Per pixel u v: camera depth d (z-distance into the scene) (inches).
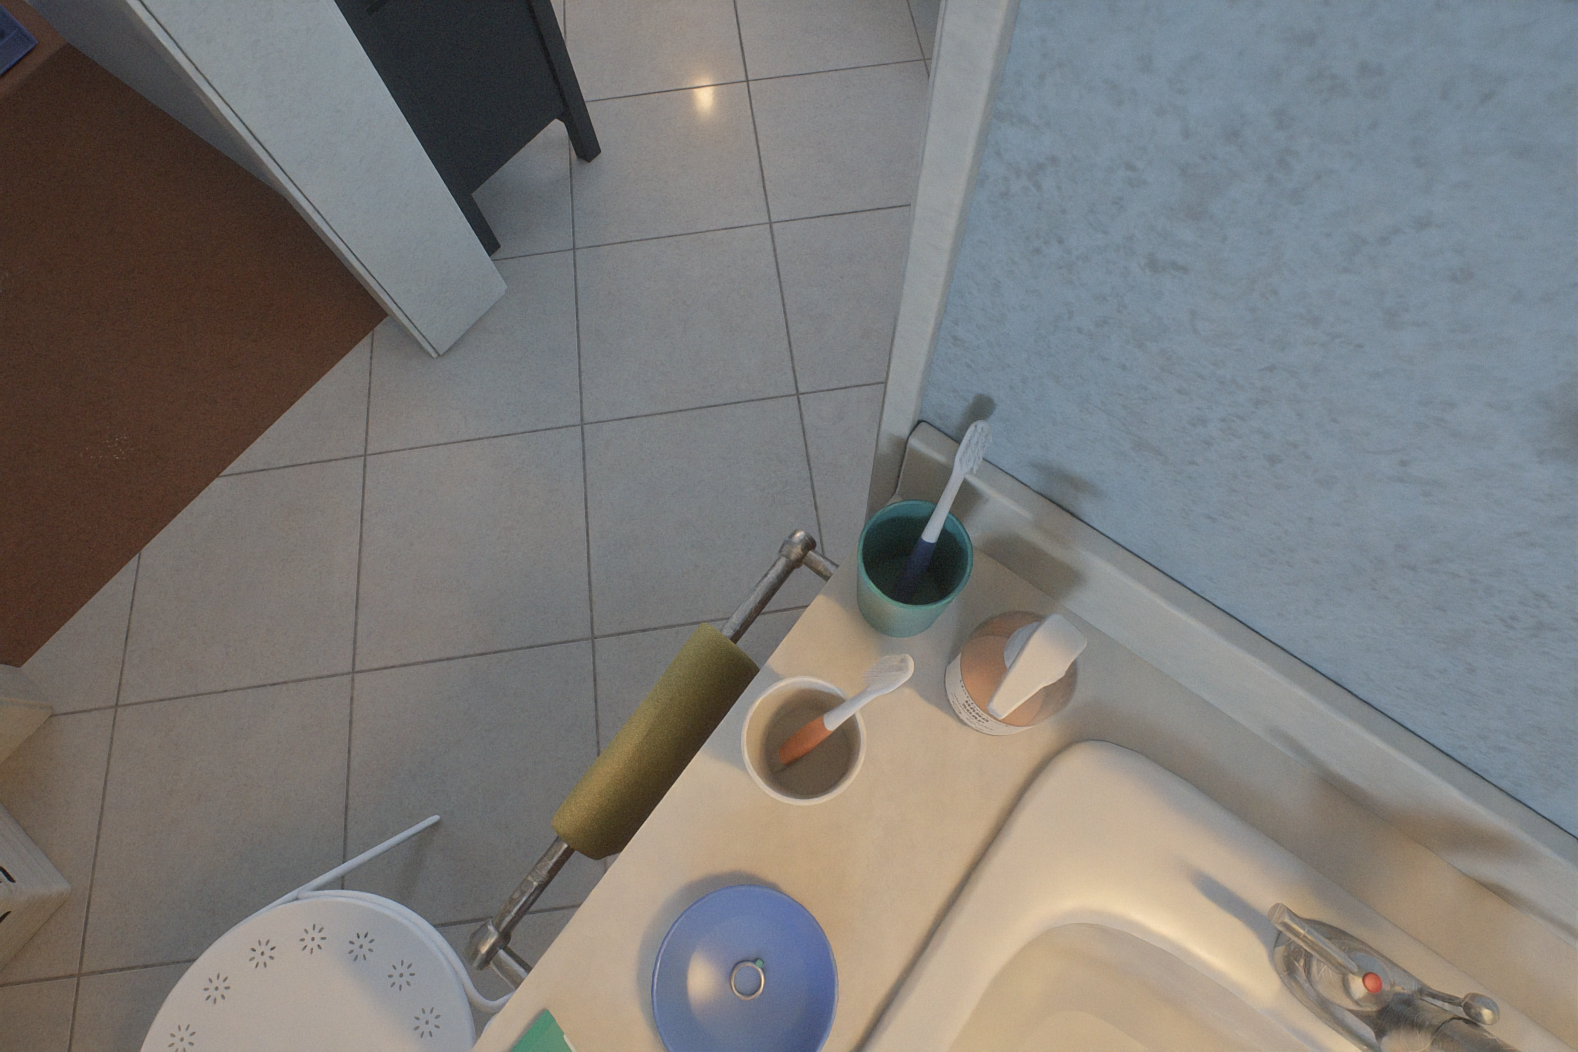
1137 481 16.48
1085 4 9.25
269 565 59.22
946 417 19.49
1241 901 19.28
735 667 25.47
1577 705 13.33
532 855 51.73
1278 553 15.37
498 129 62.35
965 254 14.21
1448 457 11.07
